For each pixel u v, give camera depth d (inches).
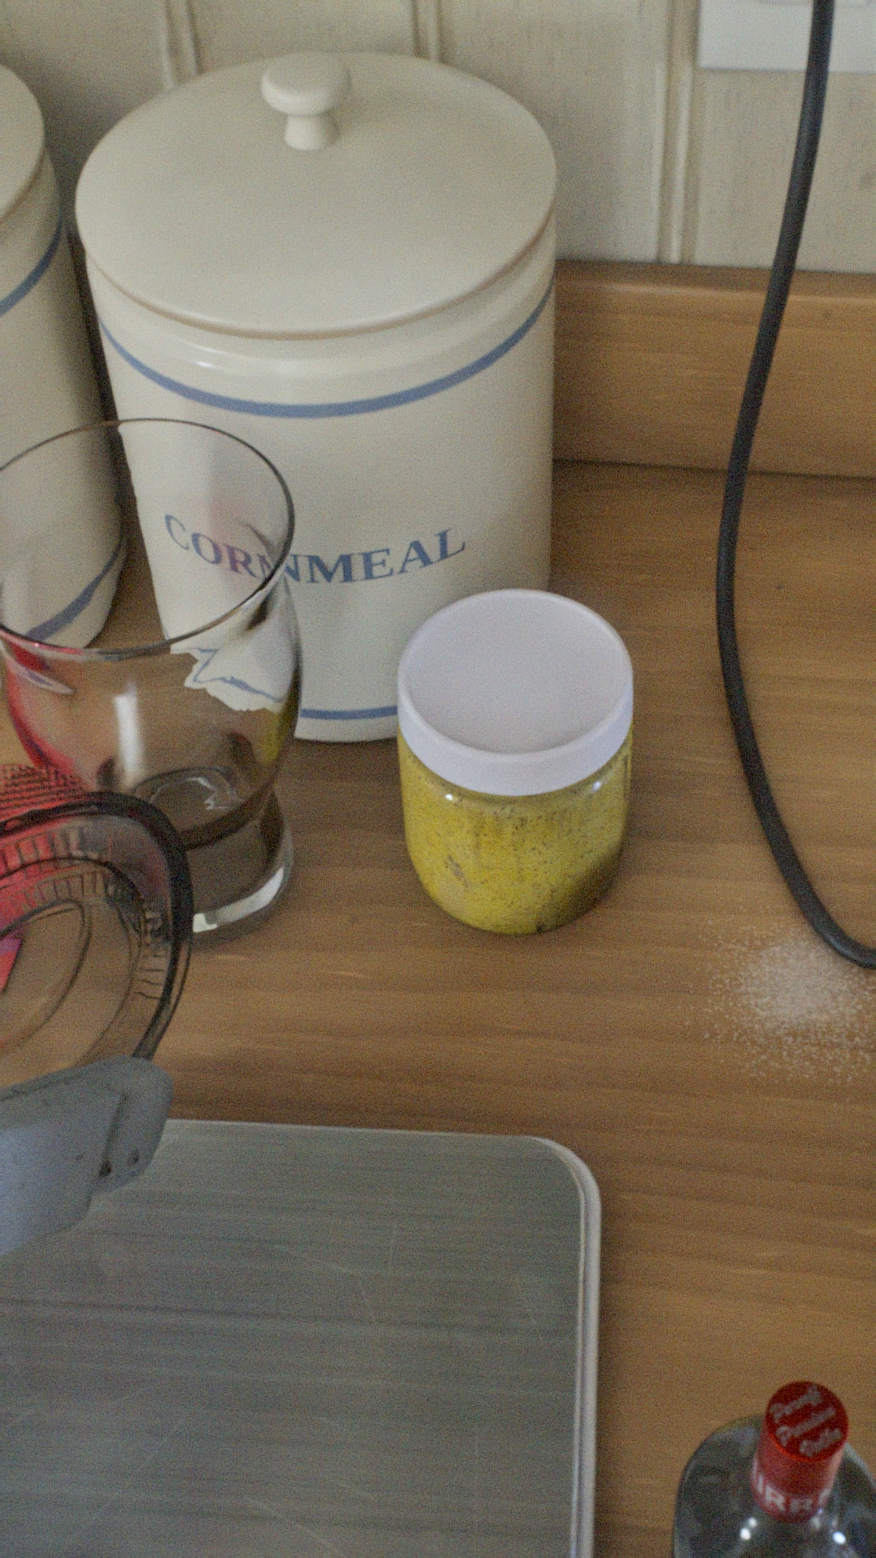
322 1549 17.98
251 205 21.03
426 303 20.55
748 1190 21.18
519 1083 22.19
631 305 26.64
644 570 27.41
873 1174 21.23
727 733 25.40
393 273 20.57
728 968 23.05
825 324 26.39
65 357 24.35
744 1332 20.15
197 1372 19.13
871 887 23.70
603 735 21.29
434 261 20.69
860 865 23.92
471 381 21.67
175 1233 20.11
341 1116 22.03
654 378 27.52
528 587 25.21
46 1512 18.33
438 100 22.27
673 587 27.17
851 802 24.56
